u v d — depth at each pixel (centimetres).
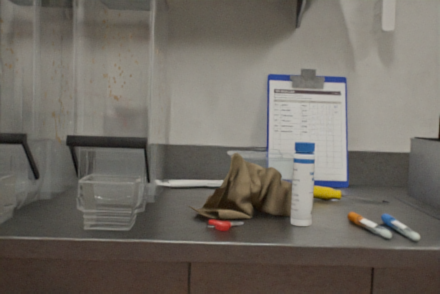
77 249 79.6
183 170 145.4
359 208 112.0
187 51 145.9
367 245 81.3
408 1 146.6
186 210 103.3
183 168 145.4
